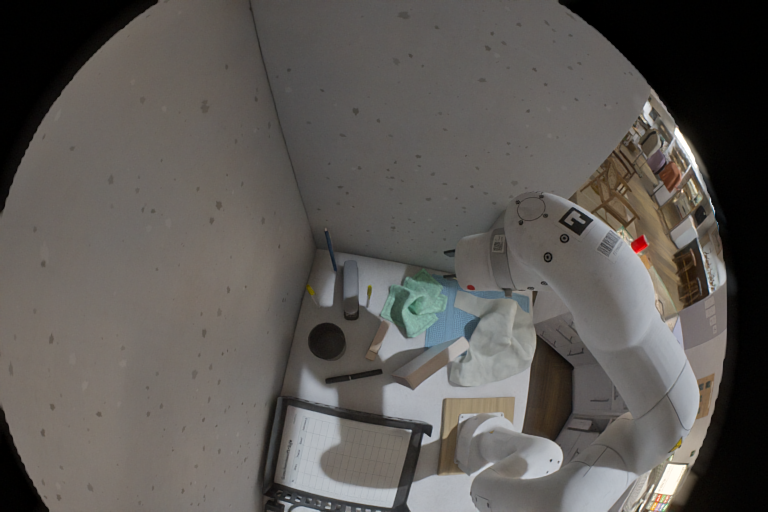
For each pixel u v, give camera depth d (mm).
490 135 248
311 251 639
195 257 215
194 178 180
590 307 128
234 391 344
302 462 527
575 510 100
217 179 214
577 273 135
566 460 1070
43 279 57
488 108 210
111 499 91
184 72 103
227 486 323
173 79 98
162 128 118
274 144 303
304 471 521
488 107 208
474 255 277
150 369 170
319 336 598
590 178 2097
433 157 316
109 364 122
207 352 264
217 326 280
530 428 1407
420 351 606
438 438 550
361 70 200
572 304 145
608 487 94
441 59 166
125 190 110
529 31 83
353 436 546
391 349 608
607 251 116
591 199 1983
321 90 234
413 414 567
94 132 60
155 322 174
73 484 54
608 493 91
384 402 575
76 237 80
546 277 165
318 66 198
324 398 578
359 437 545
